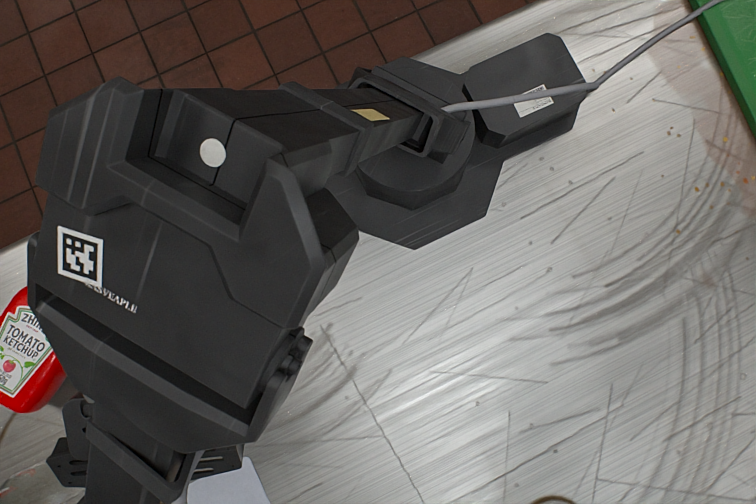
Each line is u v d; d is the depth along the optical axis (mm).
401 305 546
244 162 159
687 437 526
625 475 522
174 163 165
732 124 572
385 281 550
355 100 289
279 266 145
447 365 538
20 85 1533
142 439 213
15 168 1497
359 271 551
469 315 545
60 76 1536
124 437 217
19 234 1470
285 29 1552
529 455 525
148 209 150
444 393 534
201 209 148
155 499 233
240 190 162
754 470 521
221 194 160
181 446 196
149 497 234
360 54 1540
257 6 1563
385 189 496
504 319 544
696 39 586
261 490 520
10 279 552
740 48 571
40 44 1550
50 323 189
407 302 547
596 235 556
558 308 545
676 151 568
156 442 210
